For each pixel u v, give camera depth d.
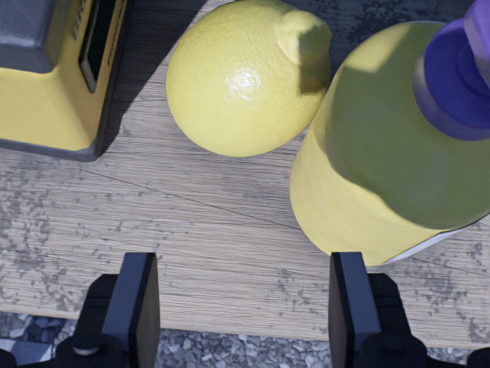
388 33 0.277
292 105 0.339
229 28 0.336
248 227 0.392
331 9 0.415
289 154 0.400
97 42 0.322
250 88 0.333
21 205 0.388
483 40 0.198
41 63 0.261
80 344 0.149
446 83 0.227
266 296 0.386
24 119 0.334
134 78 0.402
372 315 0.162
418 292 0.391
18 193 0.389
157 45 0.406
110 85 0.384
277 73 0.332
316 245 0.386
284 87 0.334
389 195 0.267
